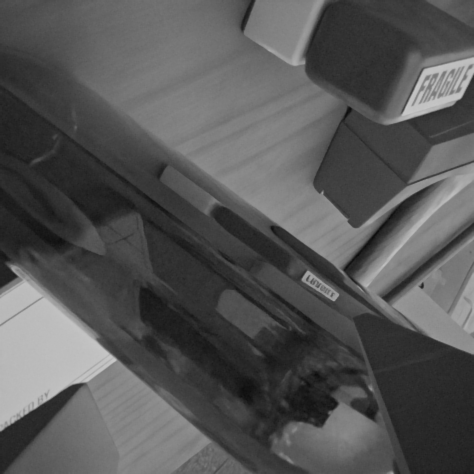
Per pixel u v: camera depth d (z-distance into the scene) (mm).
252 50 469
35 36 356
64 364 473
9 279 404
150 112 435
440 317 2758
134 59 406
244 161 524
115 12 381
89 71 389
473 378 81
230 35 449
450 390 80
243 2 442
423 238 829
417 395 81
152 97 430
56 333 452
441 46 422
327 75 428
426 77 418
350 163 585
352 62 421
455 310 3163
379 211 582
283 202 587
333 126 581
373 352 94
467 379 81
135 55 405
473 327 3498
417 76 413
